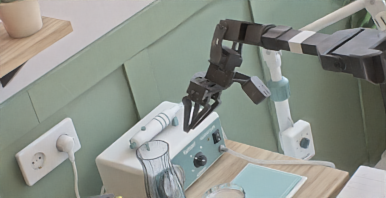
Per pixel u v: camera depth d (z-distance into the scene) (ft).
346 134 8.918
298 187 5.484
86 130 5.868
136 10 6.024
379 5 5.450
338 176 5.538
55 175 5.721
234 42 5.005
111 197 3.912
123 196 5.694
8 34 4.837
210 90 4.780
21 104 5.324
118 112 6.087
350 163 9.123
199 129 5.719
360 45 4.091
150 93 6.275
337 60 4.075
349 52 4.055
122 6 5.905
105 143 6.044
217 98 5.110
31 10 4.733
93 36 5.742
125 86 6.091
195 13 6.550
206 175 5.870
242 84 4.900
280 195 5.414
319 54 4.170
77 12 5.585
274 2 7.372
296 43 4.405
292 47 4.448
